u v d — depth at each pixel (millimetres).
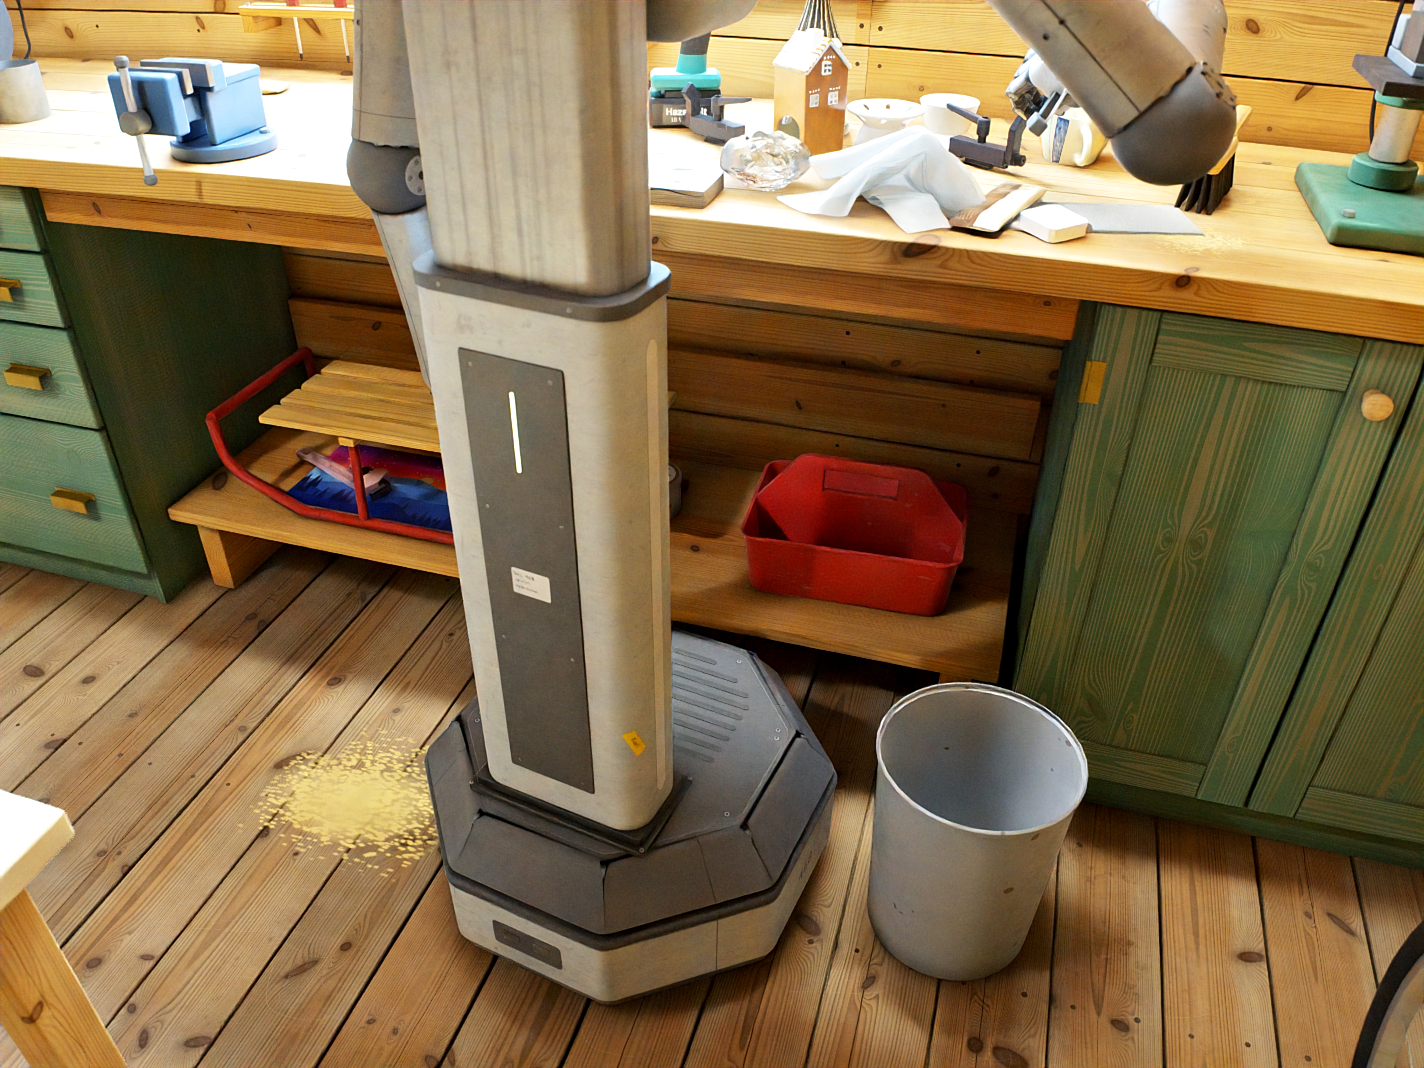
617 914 1272
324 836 1622
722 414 2180
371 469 2095
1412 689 1388
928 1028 1372
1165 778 1581
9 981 822
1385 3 1484
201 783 1705
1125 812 1672
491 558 1135
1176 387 1269
